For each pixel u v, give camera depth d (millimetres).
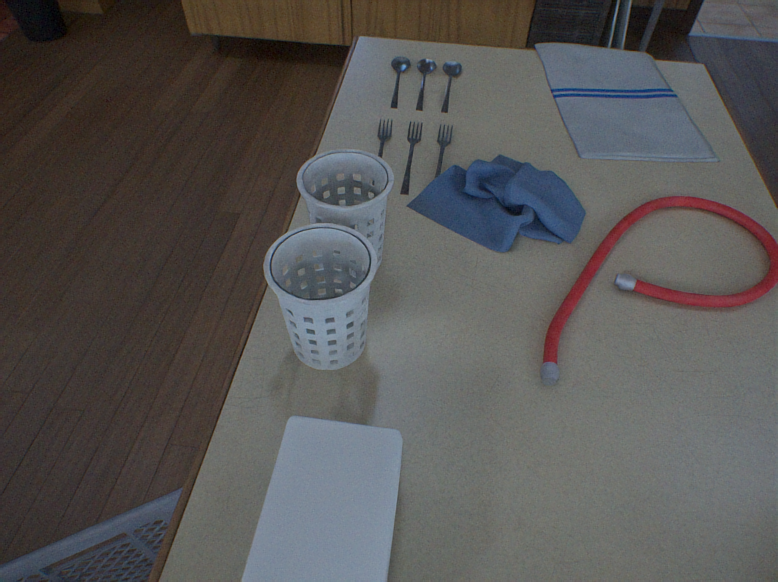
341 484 464
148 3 3047
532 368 637
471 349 652
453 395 611
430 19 2331
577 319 686
